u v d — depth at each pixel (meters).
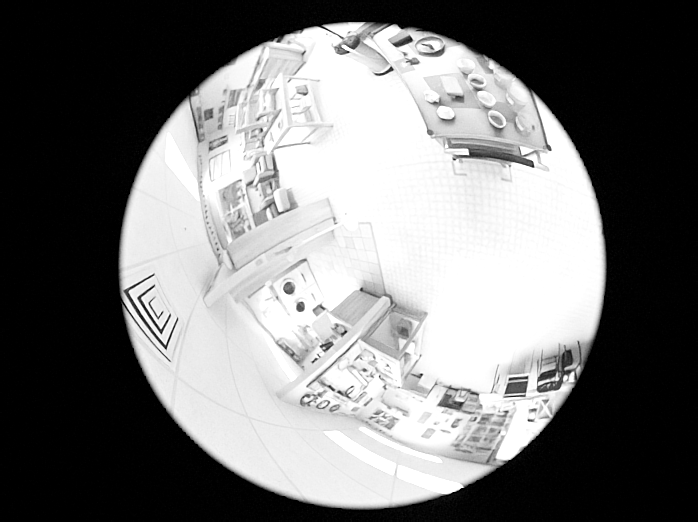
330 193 2.071
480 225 1.009
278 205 2.743
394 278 2.140
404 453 0.795
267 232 1.588
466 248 1.221
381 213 1.709
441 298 1.734
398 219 1.604
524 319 0.852
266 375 1.378
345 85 0.716
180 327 0.281
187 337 0.325
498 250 0.963
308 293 4.185
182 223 0.697
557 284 0.371
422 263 1.691
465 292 1.441
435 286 1.716
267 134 1.113
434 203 1.231
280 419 0.617
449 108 0.185
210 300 1.028
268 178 2.775
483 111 0.114
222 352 0.754
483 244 1.066
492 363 1.421
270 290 3.289
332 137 1.436
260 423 0.349
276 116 0.804
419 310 2.121
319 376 1.463
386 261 2.073
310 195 2.414
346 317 2.262
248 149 2.290
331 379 1.625
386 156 1.243
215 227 2.352
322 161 1.796
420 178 1.177
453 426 1.392
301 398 1.271
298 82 0.741
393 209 1.575
